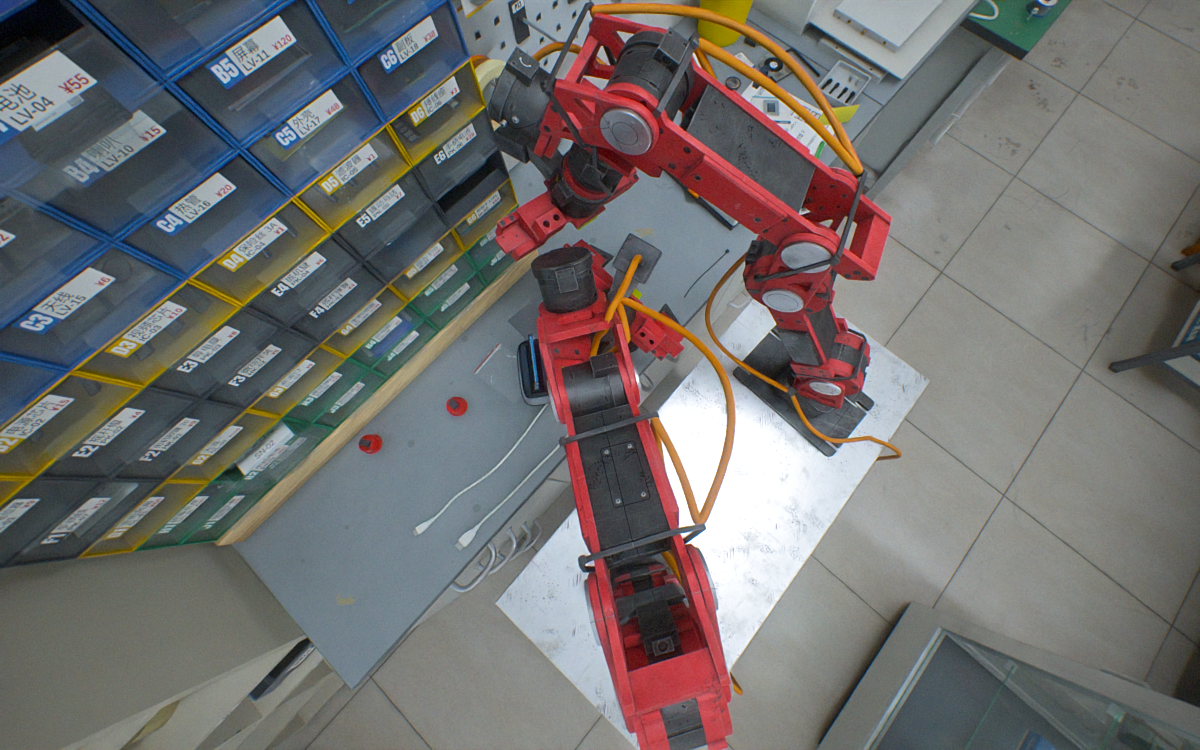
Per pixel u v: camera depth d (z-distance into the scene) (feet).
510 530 3.330
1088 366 5.592
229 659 2.107
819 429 2.481
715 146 1.142
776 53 1.254
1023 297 5.844
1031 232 6.107
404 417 2.581
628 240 1.661
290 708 3.823
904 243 6.051
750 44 3.344
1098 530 5.067
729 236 2.914
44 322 1.111
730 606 2.267
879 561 4.966
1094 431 5.372
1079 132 6.567
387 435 2.553
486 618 4.791
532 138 1.351
